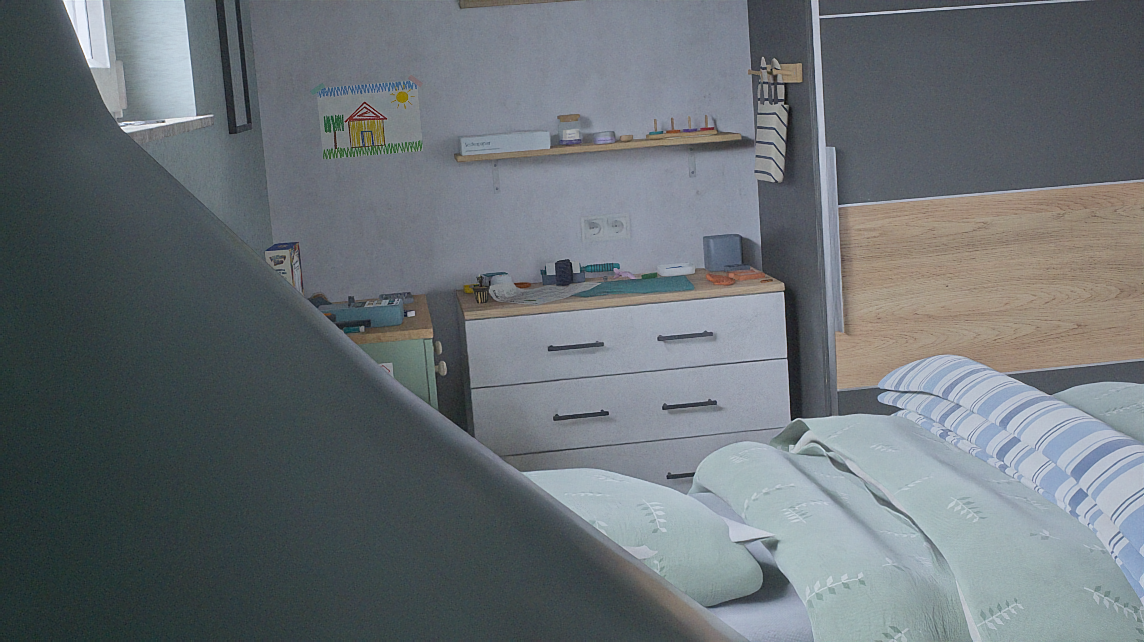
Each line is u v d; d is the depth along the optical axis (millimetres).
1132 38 4187
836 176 4108
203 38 3226
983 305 4249
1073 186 4228
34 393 154
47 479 149
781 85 4295
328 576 159
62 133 183
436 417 214
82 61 198
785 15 4255
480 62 4612
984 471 2845
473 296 4531
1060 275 4263
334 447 177
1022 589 2276
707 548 2475
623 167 4710
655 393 4347
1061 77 4179
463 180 4658
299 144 4585
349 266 4656
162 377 165
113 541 148
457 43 4596
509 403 4301
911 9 4102
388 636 157
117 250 174
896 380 3351
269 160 4581
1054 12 4150
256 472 164
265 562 156
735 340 4352
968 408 2907
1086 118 4205
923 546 2580
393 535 171
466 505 187
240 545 156
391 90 4592
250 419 170
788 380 4389
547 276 4648
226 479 161
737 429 4391
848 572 2355
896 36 4108
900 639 2272
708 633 214
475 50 4605
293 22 4530
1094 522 2381
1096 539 2399
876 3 4089
